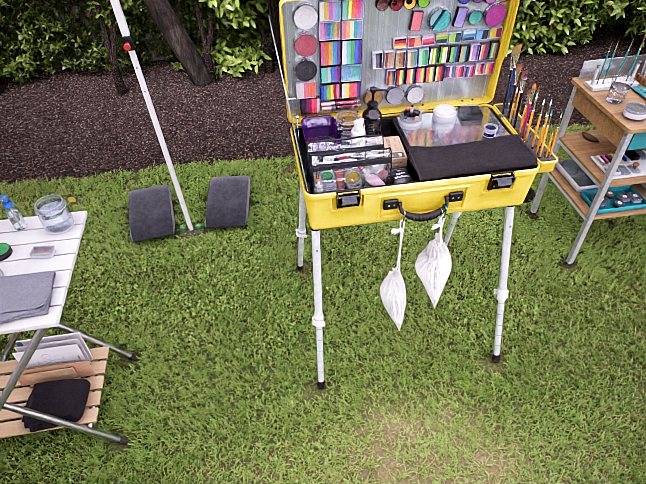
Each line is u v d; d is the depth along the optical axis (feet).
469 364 6.664
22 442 6.065
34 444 6.040
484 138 5.475
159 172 9.804
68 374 6.072
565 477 5.644
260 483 5.666
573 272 7.728
